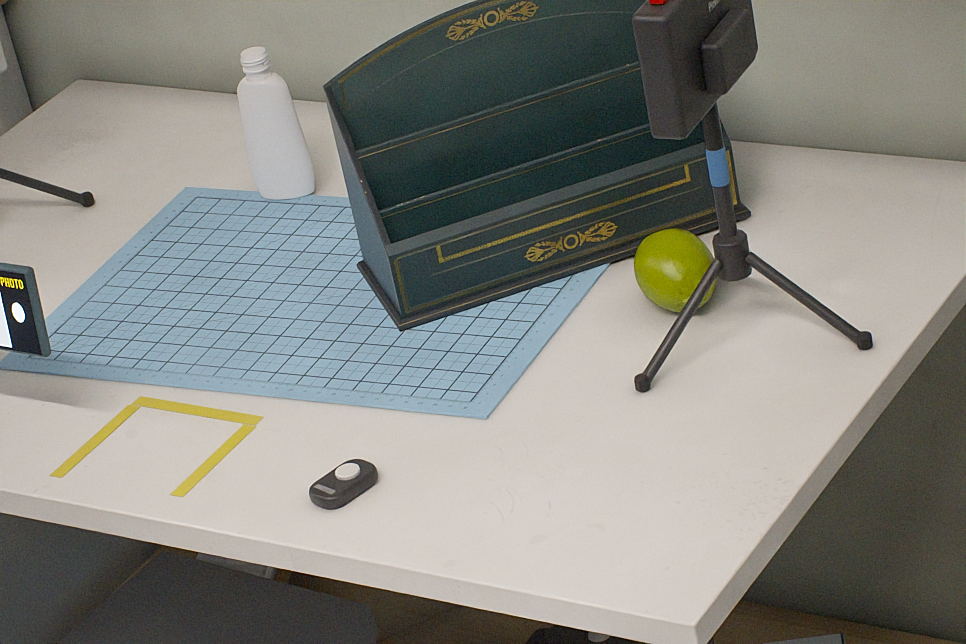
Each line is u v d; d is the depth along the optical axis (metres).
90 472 2.103
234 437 2.107
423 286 2.186
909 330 2.058
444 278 2.189
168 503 2.045
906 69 2.251
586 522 1.922
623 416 2.030
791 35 2.291
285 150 2.404
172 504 2.043
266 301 2.277
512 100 2.263
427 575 1.908
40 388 2.229
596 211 2.206
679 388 2.048
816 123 2.323
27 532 2.878
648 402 2.040
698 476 1.944
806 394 2.009
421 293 2.188
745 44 1.973
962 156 2.266
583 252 2.218
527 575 1.881
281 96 2.382
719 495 1.920
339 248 2.333
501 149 2.239
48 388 2.227
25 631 2.894
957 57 2.220
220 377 2.184
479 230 2.180
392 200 2.228
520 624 2.674
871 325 2.074
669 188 2.218
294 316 2.247
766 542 1.876
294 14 2.563
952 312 2.101
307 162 2.414
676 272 2.106
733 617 2.620
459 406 2.079
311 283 2.289
